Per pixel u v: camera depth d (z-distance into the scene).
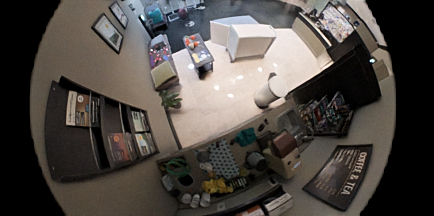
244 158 0.904
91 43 0.351
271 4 3.245
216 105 1.979
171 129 1.743
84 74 0.319
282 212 0.269
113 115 0.572
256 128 0.971
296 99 1.607
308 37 2.145
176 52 2.323
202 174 0.874
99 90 0.476
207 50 1.766
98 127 0.386
